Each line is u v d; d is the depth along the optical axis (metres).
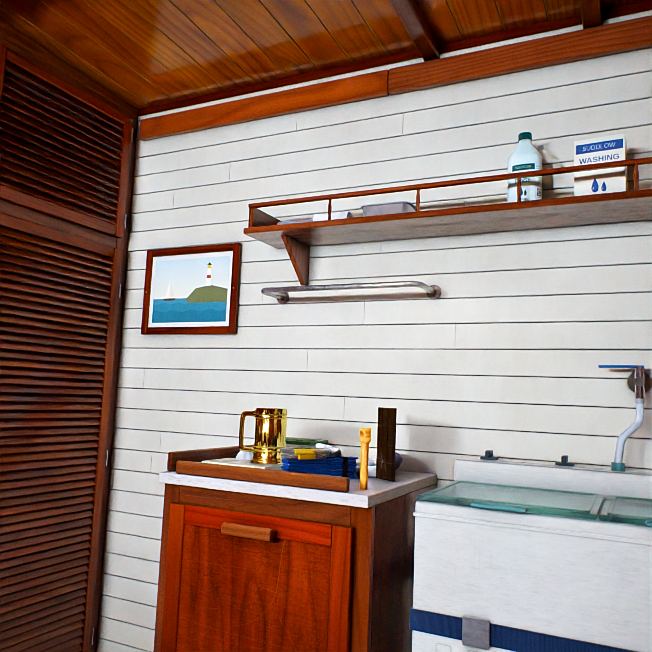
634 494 1.366
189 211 2.174
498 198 1.706
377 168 1.877
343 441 1.819
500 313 1.667
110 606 2.119
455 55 1.786
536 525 1.168
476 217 1.567
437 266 1.758
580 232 1.603
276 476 1.353
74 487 2.022
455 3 1.648
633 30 1.582
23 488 1.866
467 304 1.708
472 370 1.681
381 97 1.900
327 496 1.295
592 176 1.498
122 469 2.182
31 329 1.896
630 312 1.530
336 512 1.307
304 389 1.895
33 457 1.891
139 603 2.070
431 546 1.248
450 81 1.786
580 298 1.584
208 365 2.061
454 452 1.676
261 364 1.973
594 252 1.582
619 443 1.425
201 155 2.181
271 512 1.374
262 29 1.808
